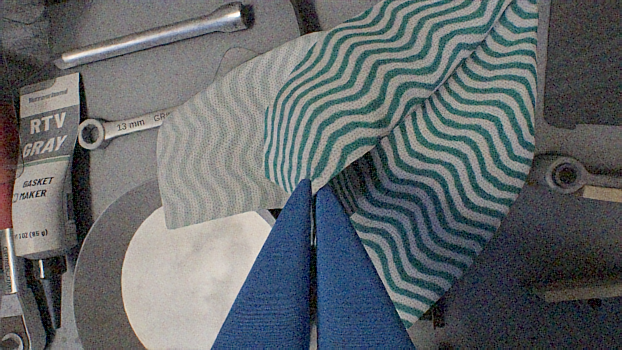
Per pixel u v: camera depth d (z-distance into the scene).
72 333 0.260
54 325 0.239
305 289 0.096
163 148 0.209
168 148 0.208
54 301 0.239
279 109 0.185
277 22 0.243
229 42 0.248
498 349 0.214
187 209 0.200
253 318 0.086
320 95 0.170
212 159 0.203
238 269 0.226
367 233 0.206
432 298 0.195
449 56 0.184
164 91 0.254
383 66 0.175
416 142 0.203
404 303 0.198
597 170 0.209
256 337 0.081
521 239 0.214
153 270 0.235
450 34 0.187
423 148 0.203
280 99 0.188
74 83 0.262
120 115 0.259
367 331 0.083
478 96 0.208
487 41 0.217
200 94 0.208
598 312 0.192
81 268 0.216
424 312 0.199
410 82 0.174
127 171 0.257
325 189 0.142
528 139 0.198
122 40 0.246
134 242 0.238
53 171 0.241
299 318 0.087
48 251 0.232
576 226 0.209
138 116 0.250
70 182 0.250
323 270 0.102
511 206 0.201
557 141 0.213
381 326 0.084
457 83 0.215
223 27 0.235
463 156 0.203
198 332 0.229
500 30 0.214
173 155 0.206
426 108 0.204
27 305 0.253
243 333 0.082
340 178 0.181
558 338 0.209
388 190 0.203
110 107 0.261
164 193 0.205
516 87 0.201
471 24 0.187
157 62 0.256
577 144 0.211
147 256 0.236
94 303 0.223
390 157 0.203
